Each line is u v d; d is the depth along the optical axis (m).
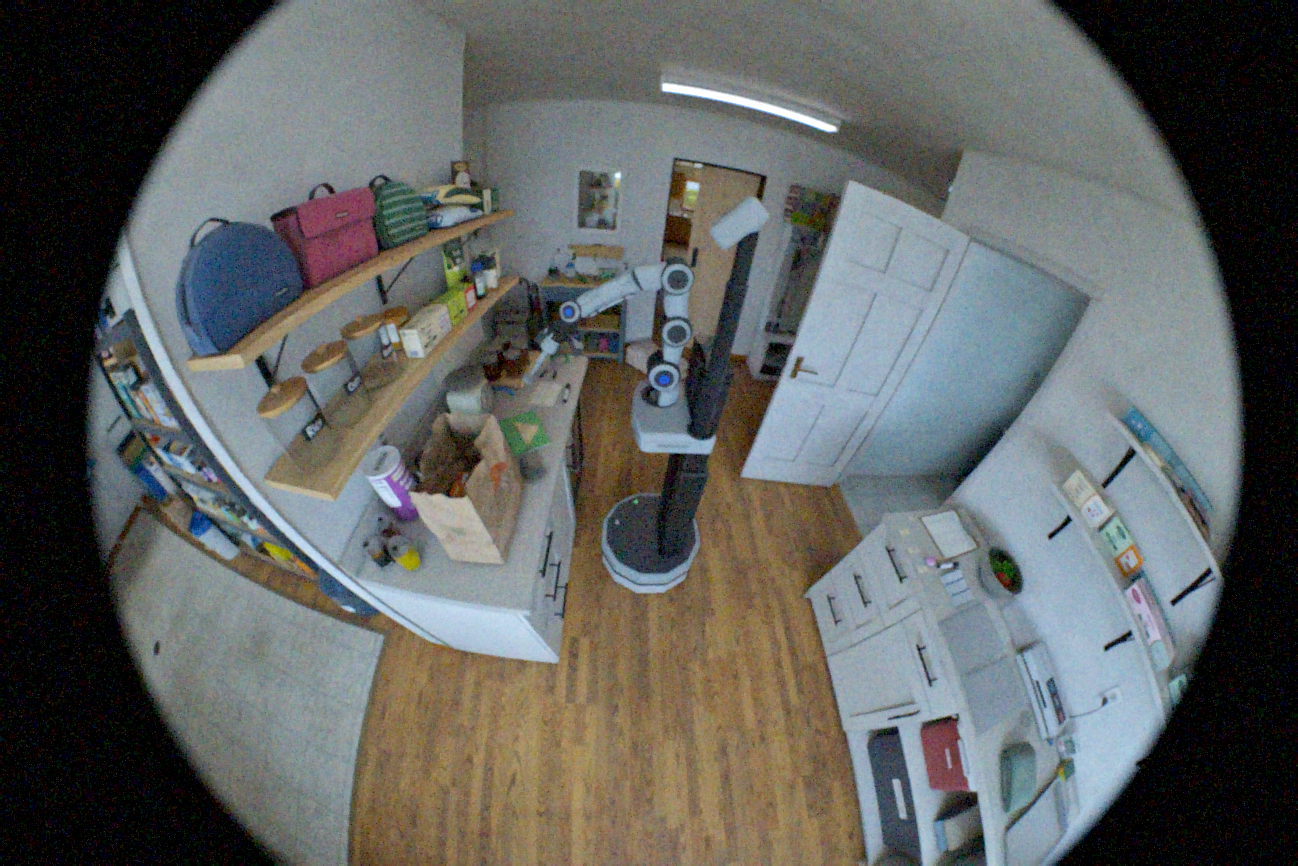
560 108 2.004
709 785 1.015
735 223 0.565
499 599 0.786
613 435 2.646
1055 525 0.768
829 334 1.667
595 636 1.512
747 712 1.290
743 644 1.561
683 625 1.615
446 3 0.403
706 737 1.190
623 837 0.801
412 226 0.676
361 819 0.506
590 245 2.887
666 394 1.055
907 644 0.949
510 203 2.537
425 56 0.537
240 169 0.198
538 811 0.834
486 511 0.731
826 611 1.532
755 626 1.642
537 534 0.957
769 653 1.528
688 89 1.396
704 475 1.238
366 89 0.410
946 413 2.202
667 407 1.093
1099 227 0.463
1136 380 0.438
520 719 1.139
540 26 0.716
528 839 0.721
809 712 1.285
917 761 0.730
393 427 0.958
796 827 0.836
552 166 2.357
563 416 1.378
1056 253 0.703
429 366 0.805
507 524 0.877
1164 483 0.267
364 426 0.591
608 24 0.746
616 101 2.010
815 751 1.127
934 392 2.048
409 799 0.693
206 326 0.188
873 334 1.632
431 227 0.806
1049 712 0.442
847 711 1.156
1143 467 0.409
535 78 1.382
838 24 0.500
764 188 2.570
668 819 0.884
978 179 1.000
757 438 2.200
